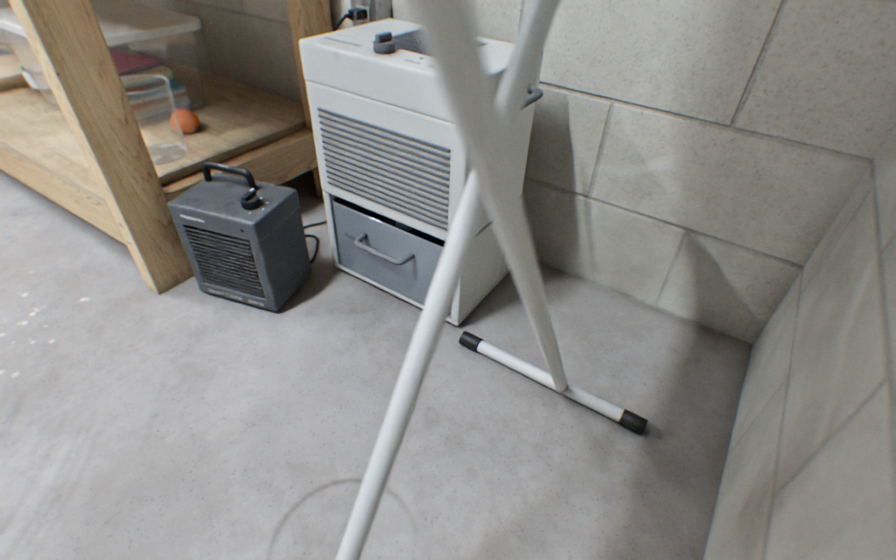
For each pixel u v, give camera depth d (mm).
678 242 951
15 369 848
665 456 777
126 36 1014
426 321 410
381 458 435
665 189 911
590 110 910
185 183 983
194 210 867
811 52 693
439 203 805
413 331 967
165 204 947
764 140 781
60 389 821
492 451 769
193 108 1246
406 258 910
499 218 292
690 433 813
